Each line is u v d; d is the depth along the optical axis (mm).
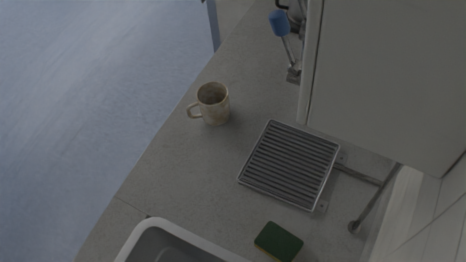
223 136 949
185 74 2284
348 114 406
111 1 2828
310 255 764
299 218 814
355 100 381
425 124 351
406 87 326
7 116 2250
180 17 2604
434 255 327
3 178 1976
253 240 795
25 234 1768
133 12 2702
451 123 328
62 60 2488
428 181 480
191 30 2510
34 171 1987
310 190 832
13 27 2843
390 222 641
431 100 321
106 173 1944
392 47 298
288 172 863
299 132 920
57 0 2970
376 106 371
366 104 377
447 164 381
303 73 390
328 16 308
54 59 2507
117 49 2479
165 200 865
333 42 331
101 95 2256
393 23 277
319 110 428
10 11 3015
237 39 1141
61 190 1905
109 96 2244
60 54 2529
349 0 282
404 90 331
